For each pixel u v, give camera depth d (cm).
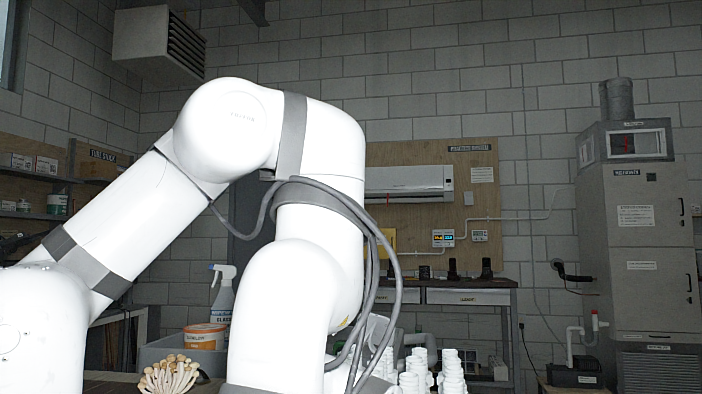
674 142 325.8
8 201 270.6
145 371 85.3
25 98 300.8
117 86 389.9
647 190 266.8
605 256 272.3
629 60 339.0
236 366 31.2
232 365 31.5
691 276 256.6
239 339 31.4
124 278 39.7
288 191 36.0
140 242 40.8
